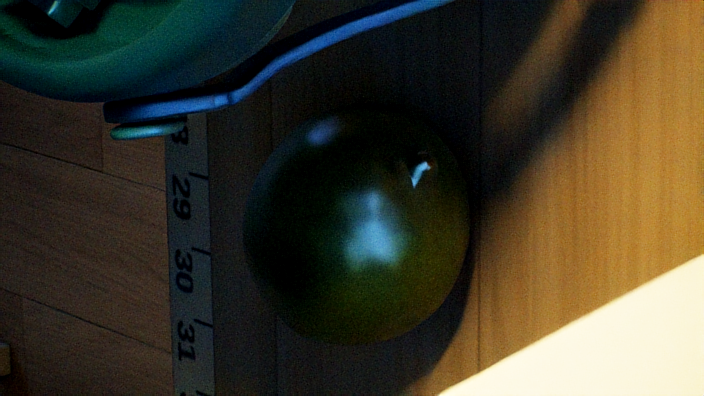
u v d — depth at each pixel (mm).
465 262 591
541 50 554
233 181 663
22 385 2474
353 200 545
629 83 534
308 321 563
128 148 2221
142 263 2243
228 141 661
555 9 548
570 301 564
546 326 572
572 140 552
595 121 545
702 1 511
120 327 2297
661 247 536
